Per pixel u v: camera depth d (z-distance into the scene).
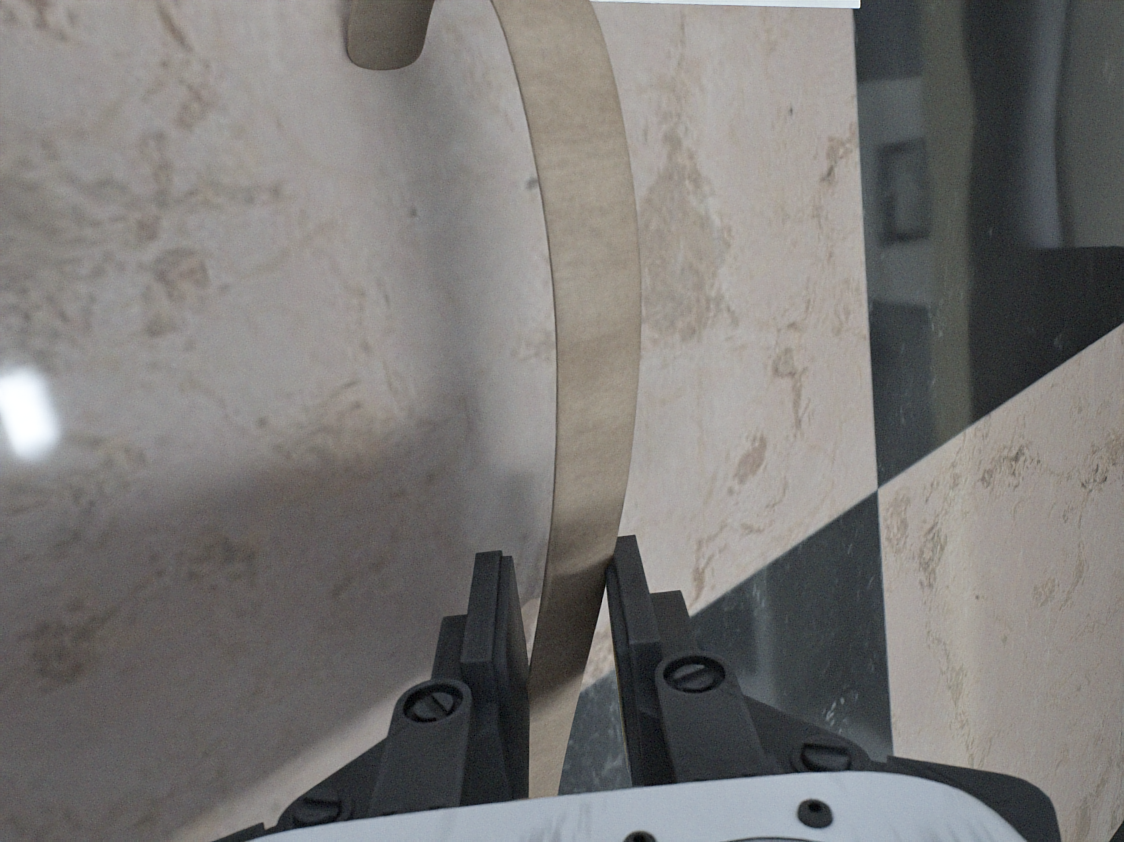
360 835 0.098
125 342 0.140
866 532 0.294
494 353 0.186
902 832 0.089
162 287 0.143
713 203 0.222
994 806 0.110
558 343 0.128
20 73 0.126
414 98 0.166
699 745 0.115
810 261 0.252
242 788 0.165
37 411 0.134
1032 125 0.324
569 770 0.221
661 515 0.228
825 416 0.269
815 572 0.278
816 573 0.279
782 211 0.240
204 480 0.152
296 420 0.161
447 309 0.177
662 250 0.213
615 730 0.229
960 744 0.368
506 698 0.140
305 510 0.164
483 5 0.172
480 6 0.172
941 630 0.341
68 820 0.146
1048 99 0.329
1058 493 0.393
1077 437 0.397
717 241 0.226
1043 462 0.378
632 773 0.145
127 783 0.151
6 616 0.136
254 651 0.162
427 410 0.178
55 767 0.144
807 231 0.249
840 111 0.250
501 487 0.193
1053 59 0.326
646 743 0.134
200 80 0.142
